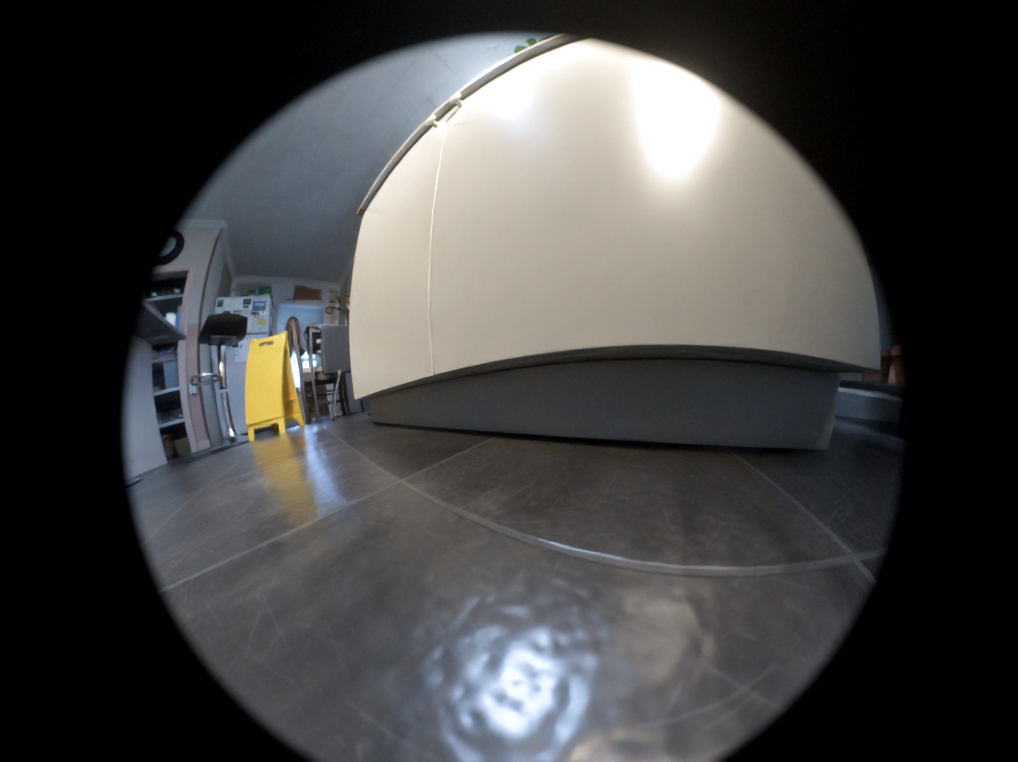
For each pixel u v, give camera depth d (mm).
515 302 138
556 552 60
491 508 91
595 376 164
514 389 213
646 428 149
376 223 244
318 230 833
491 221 124
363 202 250
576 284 110
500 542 67
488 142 82
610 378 157
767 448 87
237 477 89
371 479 125
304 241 833
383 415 439
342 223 949
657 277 81
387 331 259
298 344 810
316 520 67
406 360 239
